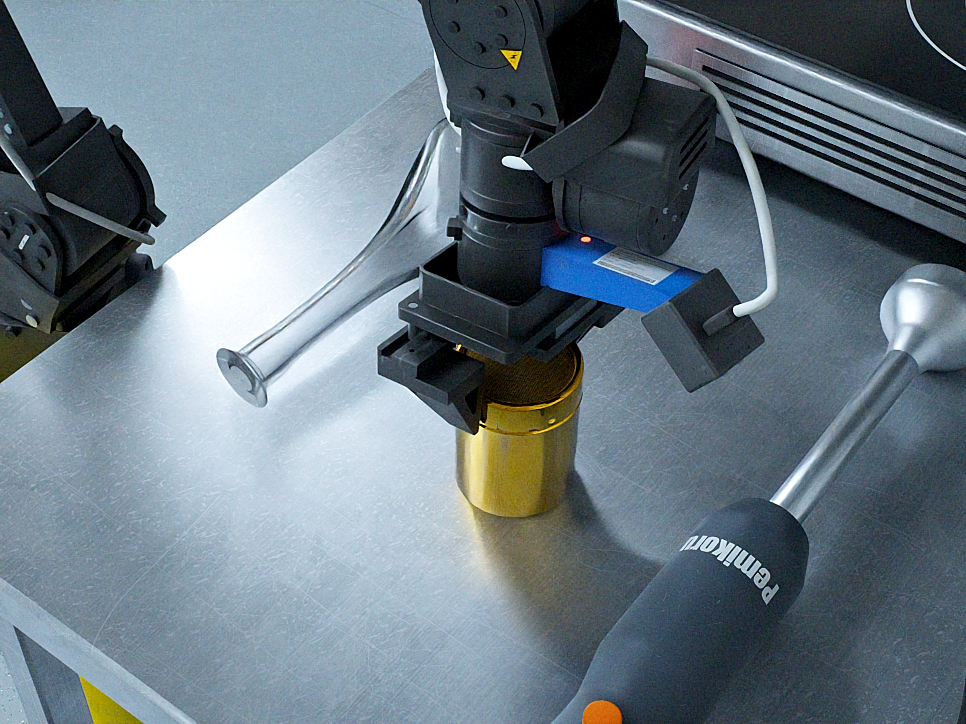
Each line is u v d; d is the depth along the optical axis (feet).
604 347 3.085
